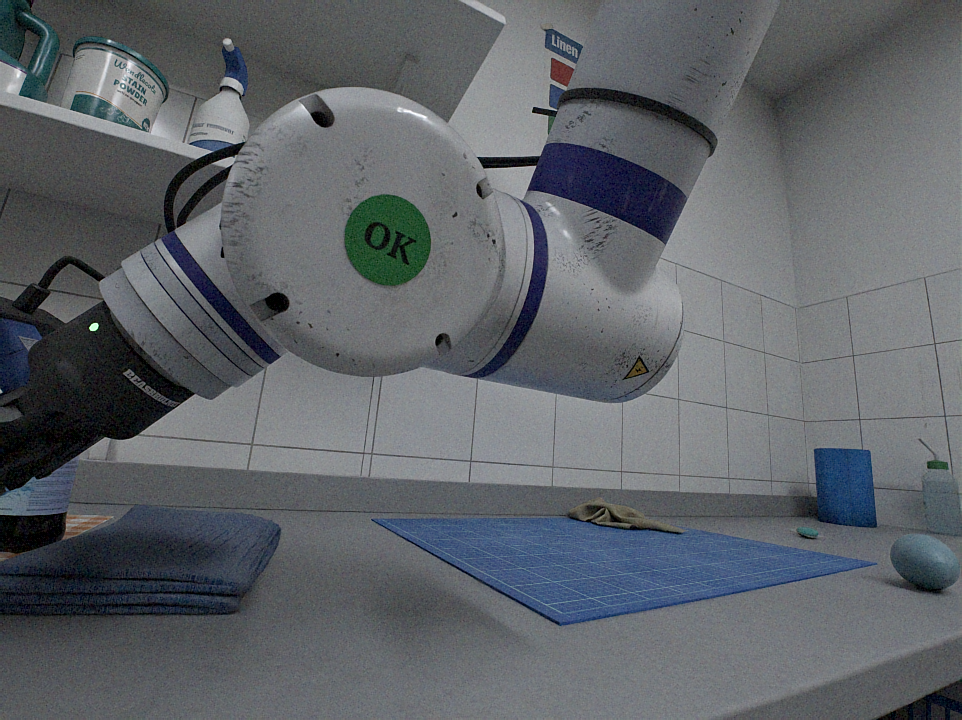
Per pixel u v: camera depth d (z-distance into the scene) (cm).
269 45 79.0
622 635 29.6
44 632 22.4
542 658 25.3
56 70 67.3
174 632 24.3
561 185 22.0
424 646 25.7
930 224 120.7
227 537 39.4
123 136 49.8
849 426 131.3
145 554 31.3
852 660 27.3
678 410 116.6
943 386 112.7
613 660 25.6
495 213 16.6
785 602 39.6
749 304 138.8
